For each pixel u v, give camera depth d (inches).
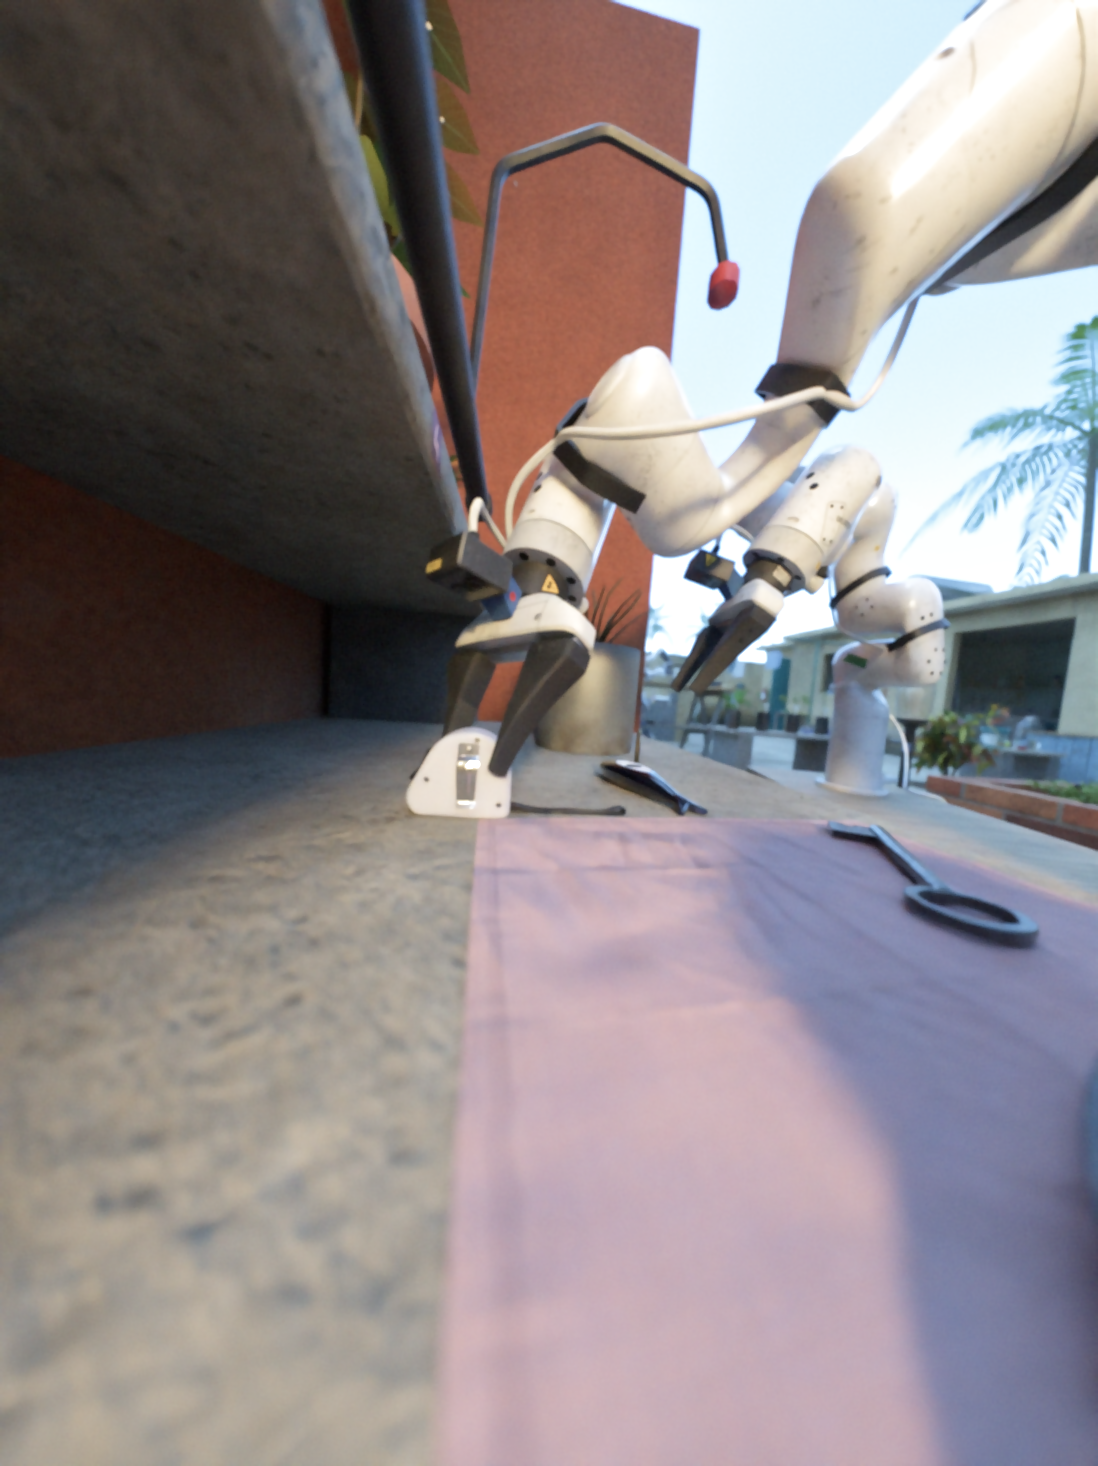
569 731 22.25
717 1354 1.97
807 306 9.04
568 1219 2.44
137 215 5.18
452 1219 2.40
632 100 41.05
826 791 29.50
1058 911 6.93
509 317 41.38
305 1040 3.54
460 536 8.95
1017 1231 2.54
